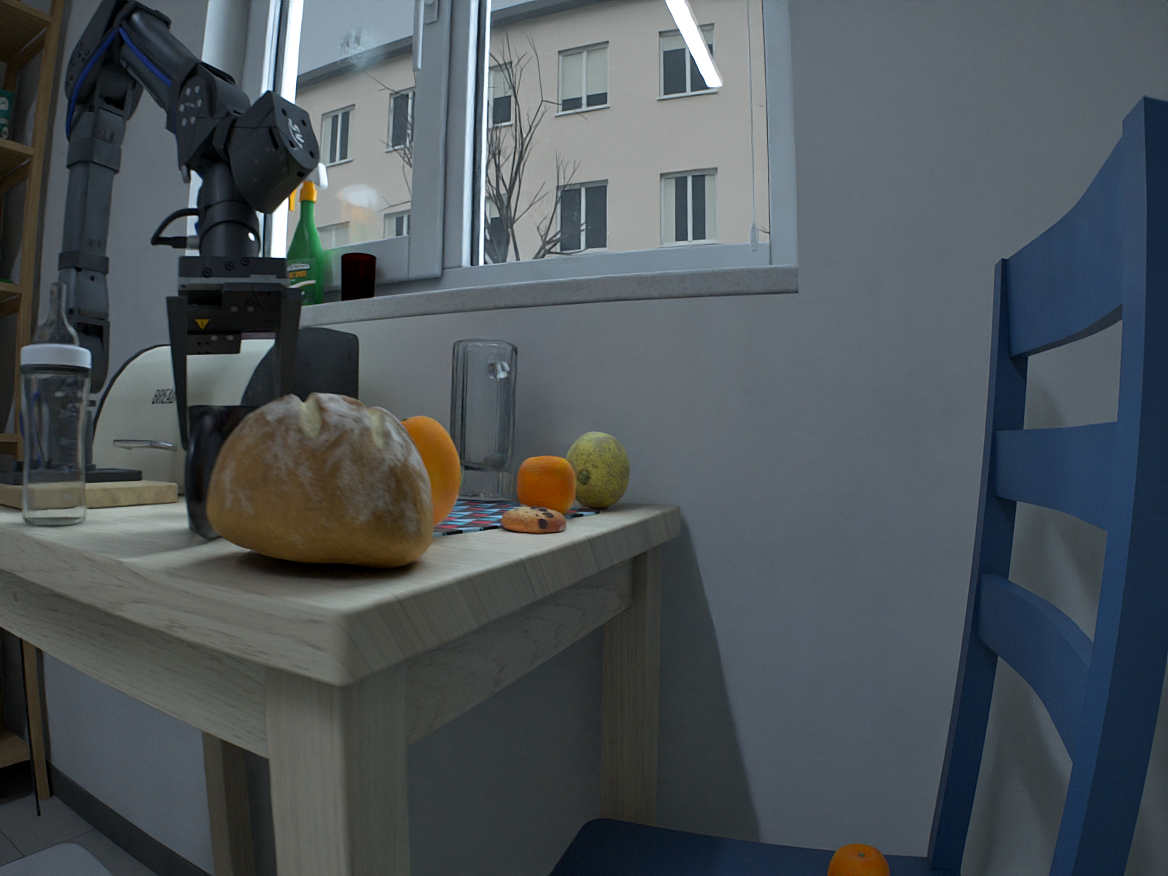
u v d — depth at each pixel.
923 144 0.823
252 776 1.264
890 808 0.835
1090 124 0.736
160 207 1.383
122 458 0.935
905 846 0.826
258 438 0.396
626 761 0.872
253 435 0.399
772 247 1.017
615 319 0.982
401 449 0.436
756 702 0.905
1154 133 0.295
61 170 1.592
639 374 0.969
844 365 0.865
